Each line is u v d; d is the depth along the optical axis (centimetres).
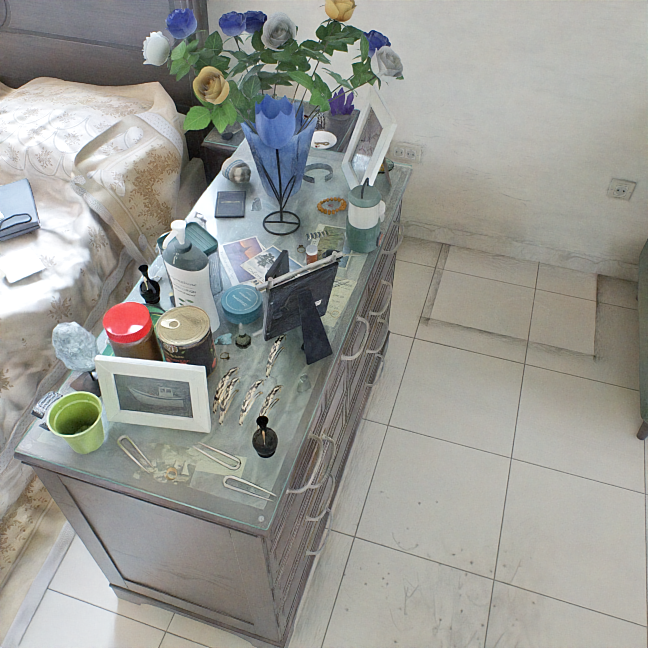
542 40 204.0
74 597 174.8
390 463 202.0
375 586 176.3
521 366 228.0
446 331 239.3
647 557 181.4
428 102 231.0
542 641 166.6
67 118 216.0
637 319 243.0
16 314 175.2
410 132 241.9
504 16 202.5
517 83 216.2
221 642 166.9
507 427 210.8
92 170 204.9
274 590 132.5
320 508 169.5
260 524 107.4
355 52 226.2
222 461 113.7
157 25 223.7
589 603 173.0
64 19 233.5
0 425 172.8
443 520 189.1
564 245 256.3
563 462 201.9
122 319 117.2
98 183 204.1
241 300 136.4
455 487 196.3
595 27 196.6
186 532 123.0
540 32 202.5
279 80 156.1
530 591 175.4
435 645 166.1
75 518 136.9
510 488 196.0
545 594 174.6
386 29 217.0
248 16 159.7
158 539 131.2
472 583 176.7
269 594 132.5
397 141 246.4
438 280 257.8
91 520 136.1
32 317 178.6
